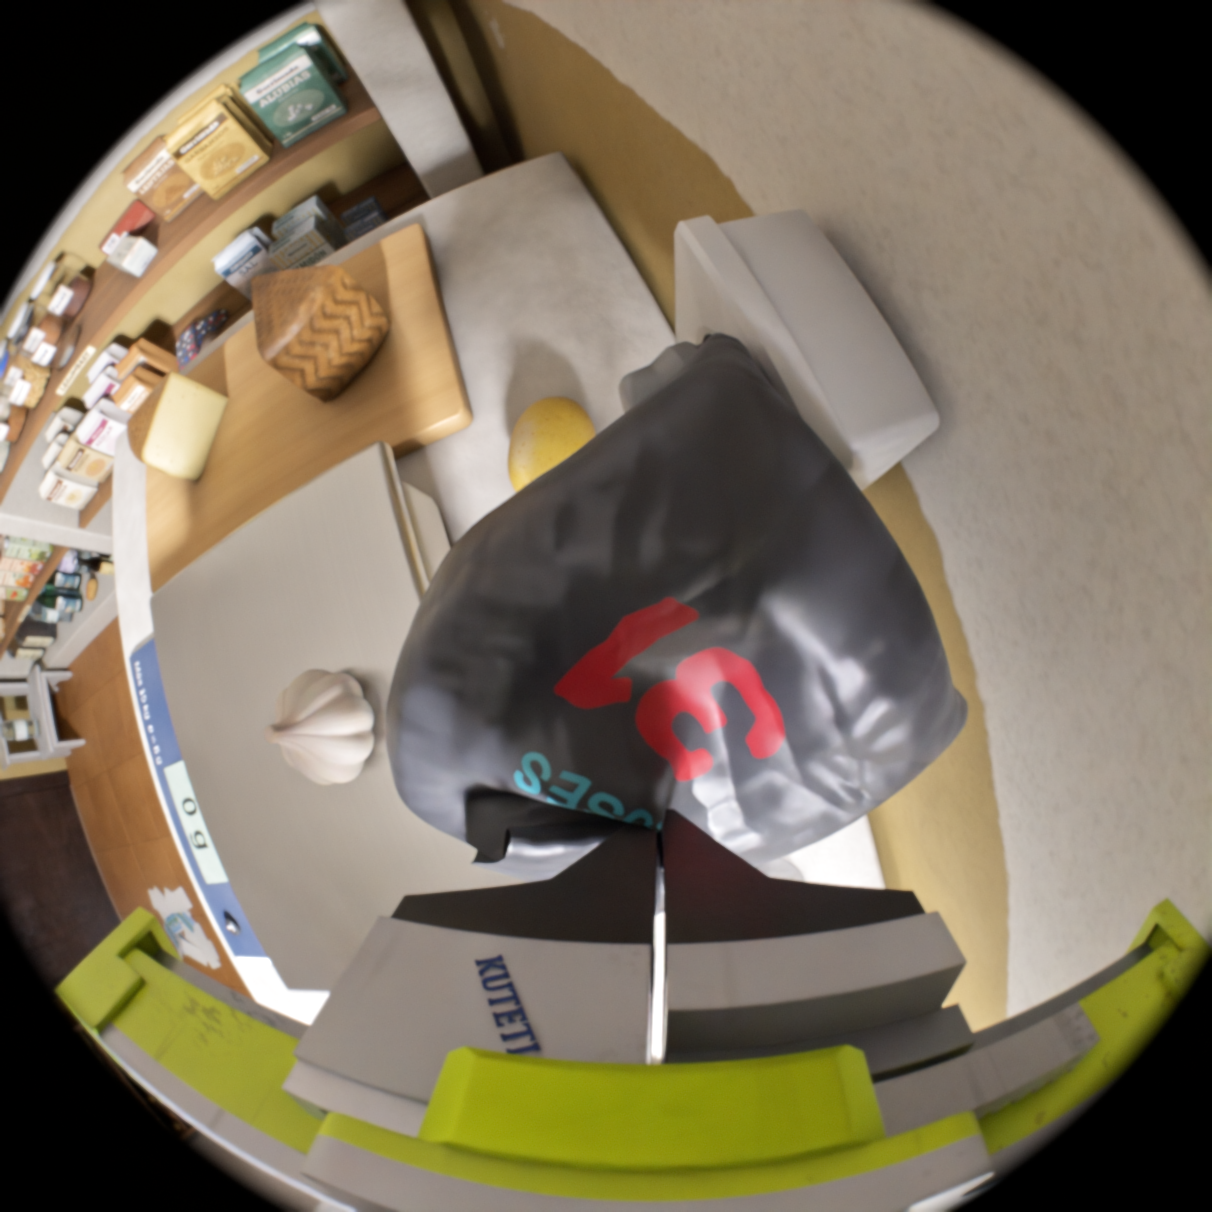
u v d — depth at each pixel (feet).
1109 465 0.214
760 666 0.342
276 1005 1.141
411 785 0.448
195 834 0.922
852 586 0.302
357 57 1.031
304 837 0.811
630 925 0.209
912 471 0.485
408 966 0.168
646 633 0.332
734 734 0.383
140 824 4.484
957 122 0.164
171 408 0.968
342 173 2.553
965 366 0.324
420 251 1.133
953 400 0.362
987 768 0.504
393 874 0.789
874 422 0.365
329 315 0.888
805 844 0.417
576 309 1.149
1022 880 0.440
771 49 0.252
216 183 1.371
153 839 4.452
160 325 2.812
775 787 0.390
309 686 0.716
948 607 0.511
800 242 0.378
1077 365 0.206
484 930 0.204
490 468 1.145
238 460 1.152
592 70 0.638
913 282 0.329
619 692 0.357
